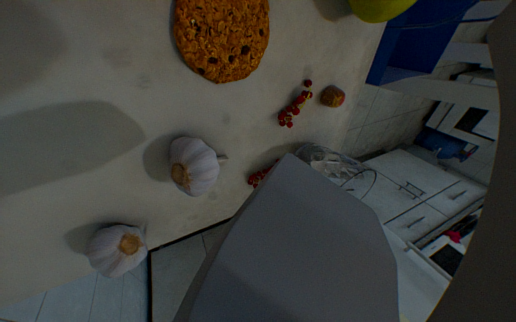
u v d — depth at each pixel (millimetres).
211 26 136
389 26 278
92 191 182
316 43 191
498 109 352
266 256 60
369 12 154
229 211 302
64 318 505
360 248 74
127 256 194
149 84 149
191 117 181
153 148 183
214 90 175
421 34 362
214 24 136
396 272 77
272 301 53
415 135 2184
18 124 130
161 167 199
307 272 63
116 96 145
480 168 2107
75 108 138
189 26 131
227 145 220
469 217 1464
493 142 1559
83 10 112
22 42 109
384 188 1461
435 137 2029
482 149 2050
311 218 71
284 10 160
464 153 1948
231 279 51
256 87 191
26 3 102
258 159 257
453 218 1210
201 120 187
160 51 140
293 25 170
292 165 83
